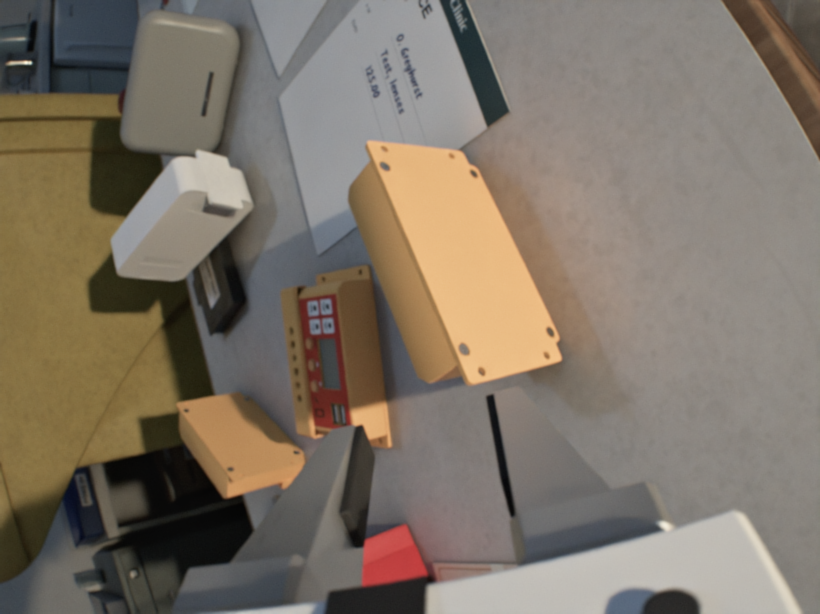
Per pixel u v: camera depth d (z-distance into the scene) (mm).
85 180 825
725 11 219
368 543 393
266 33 505
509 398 133
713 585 54
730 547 58
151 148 560
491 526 356
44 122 783
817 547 208
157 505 2026
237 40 538
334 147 439
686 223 248
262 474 481
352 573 111
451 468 378
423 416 394
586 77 277
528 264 317
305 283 490
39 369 725
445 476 383
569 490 91
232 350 614
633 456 279
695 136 240
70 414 738
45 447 705
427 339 273
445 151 328
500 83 318
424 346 275
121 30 2118
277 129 503
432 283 271
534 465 102
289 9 473
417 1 358
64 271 777
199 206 512
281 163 502
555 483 94
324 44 438
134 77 515
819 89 562
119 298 821
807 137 203
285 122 490
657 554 61
